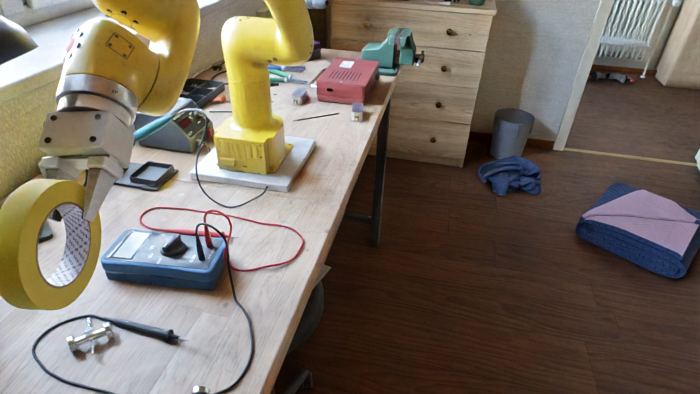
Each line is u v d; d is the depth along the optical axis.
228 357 0.561
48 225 0.756
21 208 0.367
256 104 0.860
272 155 0.891
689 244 1.982
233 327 0.600
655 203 2.193
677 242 1.976
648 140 3.137
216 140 0.871
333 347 1.624
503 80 2.814
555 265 2.027
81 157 0.457
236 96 0.853
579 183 2.627
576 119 3.405
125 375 0.536
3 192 0.848
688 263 1.941
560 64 2.690
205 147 1.018
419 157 2.774
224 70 1.459
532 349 1.643
